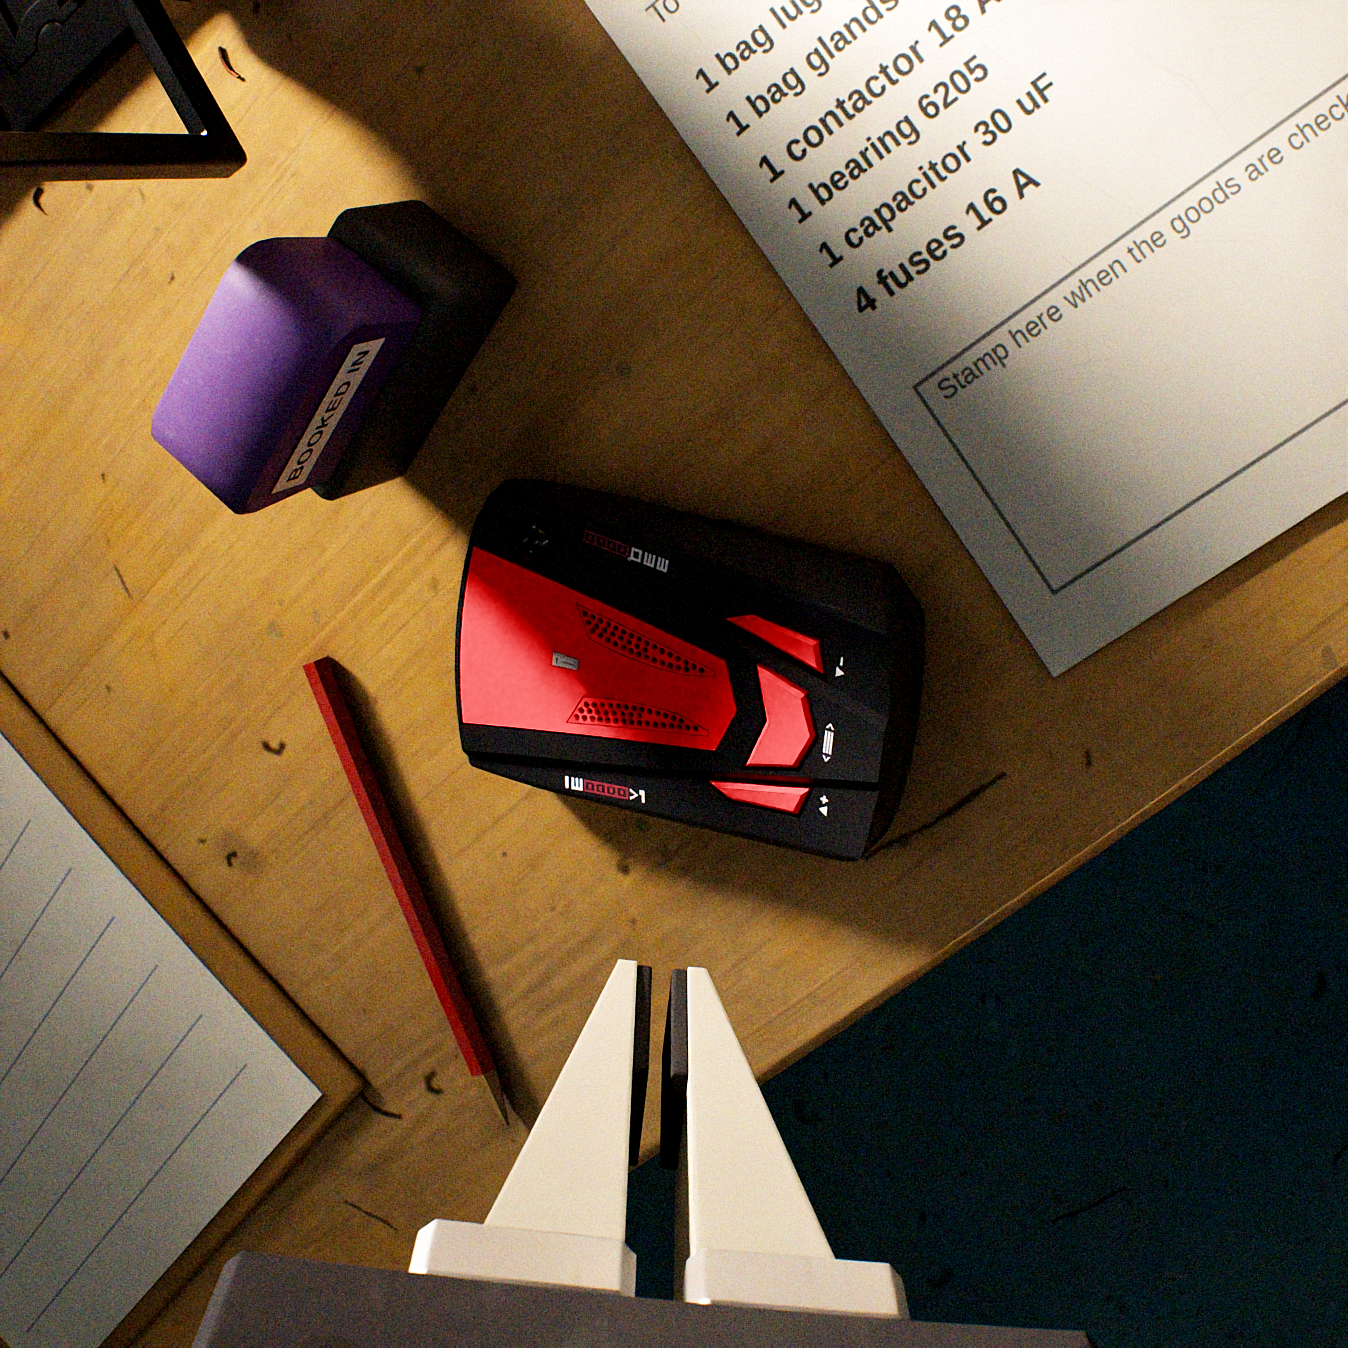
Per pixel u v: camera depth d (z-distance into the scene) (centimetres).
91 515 52.6
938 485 42.2
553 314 45.1
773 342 43.1
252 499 41.9
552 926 49.8
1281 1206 134.8
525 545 44.3
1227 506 39.7
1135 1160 138.6
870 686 41.4
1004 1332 15.9
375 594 49.3
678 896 48.0
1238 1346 139.1
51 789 55.5
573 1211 18.7
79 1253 60.7
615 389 45.0
